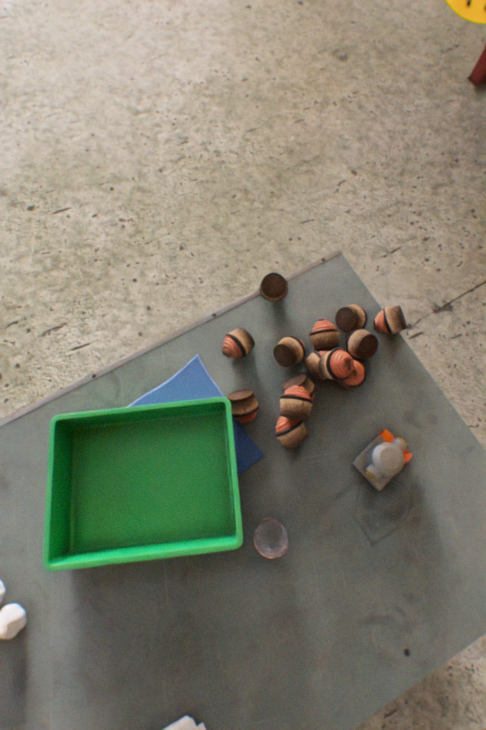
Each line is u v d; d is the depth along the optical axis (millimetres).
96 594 715
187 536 738
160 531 742
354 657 680
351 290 908
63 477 744
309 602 707
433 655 680
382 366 848
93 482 771
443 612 700
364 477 775
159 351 864
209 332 878
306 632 693
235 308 896
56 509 709
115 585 719
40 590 718
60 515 719
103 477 774
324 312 891
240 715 656
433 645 685
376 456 734
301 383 769
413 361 851
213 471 774
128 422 806
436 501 760
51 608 708
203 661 680
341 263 931
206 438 795
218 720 654
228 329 879
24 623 684
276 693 665
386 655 681
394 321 818
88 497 763
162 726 652
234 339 804
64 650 688
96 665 680
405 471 778
